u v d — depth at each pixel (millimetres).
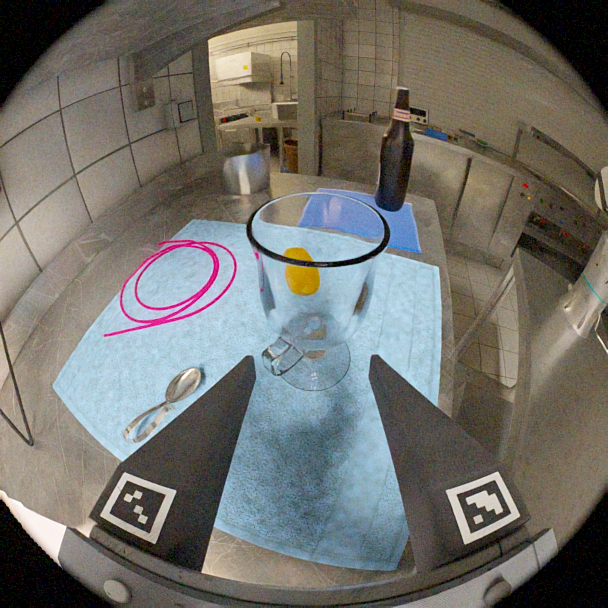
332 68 1351
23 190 182
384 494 149
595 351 308
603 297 266
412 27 1024
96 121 271
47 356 222
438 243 379
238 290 300
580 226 1009
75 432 164
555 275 511
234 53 2735
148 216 465
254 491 154
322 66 1176
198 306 283
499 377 1102
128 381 213
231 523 133
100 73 203
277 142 3923
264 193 498
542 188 1051
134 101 320
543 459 201
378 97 1690
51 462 127
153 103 365
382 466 166
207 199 494
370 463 169
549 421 243
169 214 460
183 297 293
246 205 461
